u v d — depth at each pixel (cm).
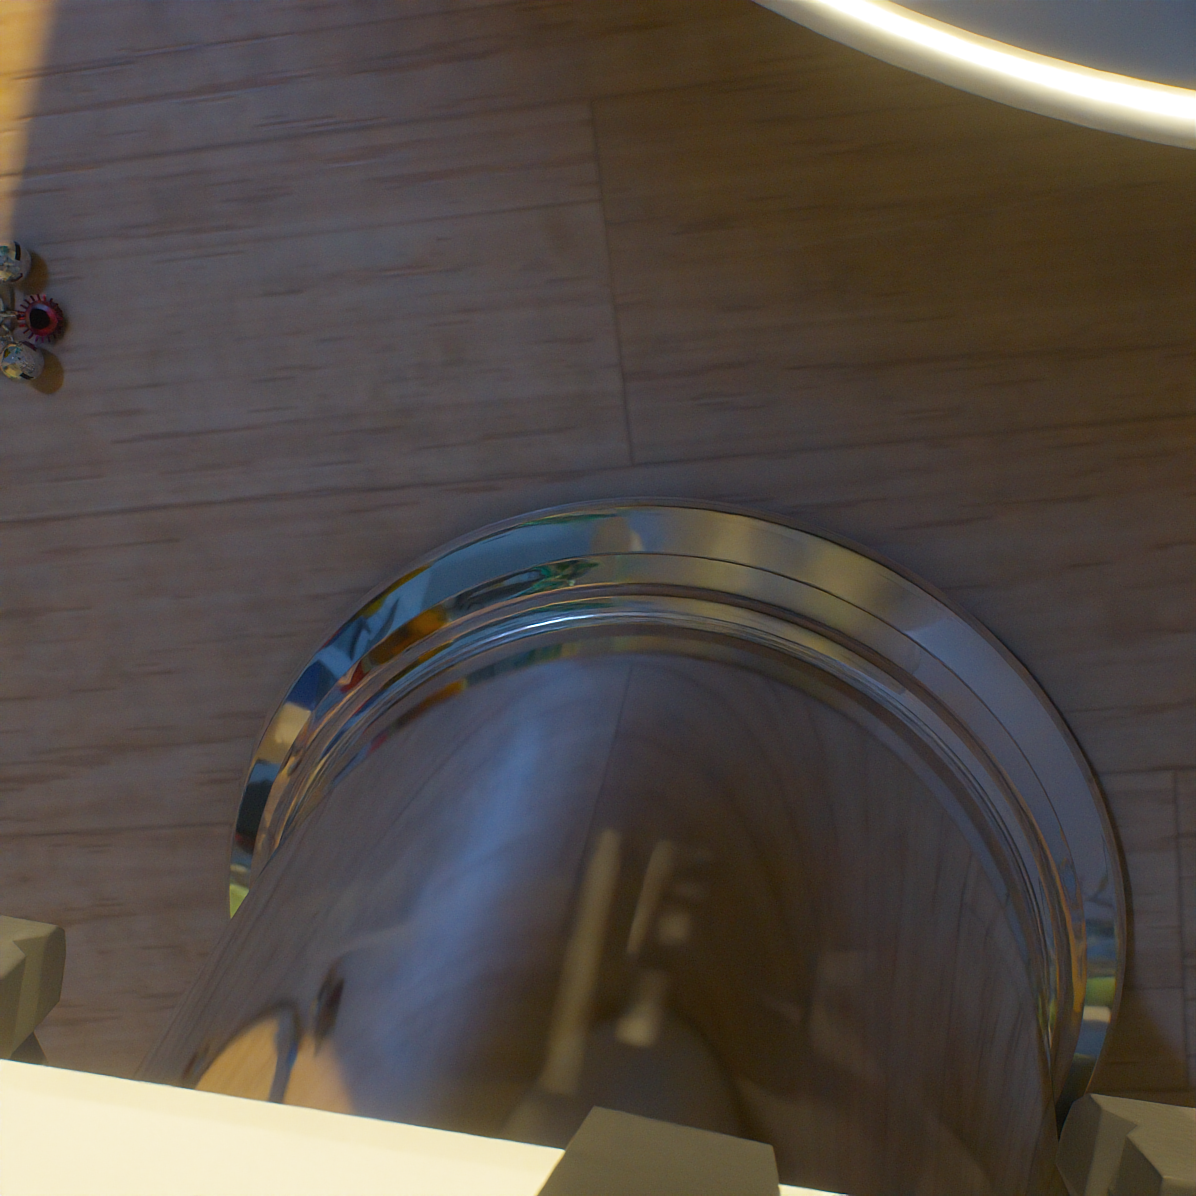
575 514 19.8
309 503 20.9
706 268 19.5
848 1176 10.8
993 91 11.1
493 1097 10.4
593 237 19.6
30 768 22.4
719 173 19.2
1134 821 20.4
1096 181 18.6
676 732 15.9
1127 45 17.4
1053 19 17.5
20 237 20.6
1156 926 20.6
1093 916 19.9
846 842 15.0
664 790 14.7
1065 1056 20.1
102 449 21.1
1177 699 19.9
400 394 20.4
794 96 18.8
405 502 20.7
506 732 16.1
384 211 19.8
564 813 14.2
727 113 19.0
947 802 17.5
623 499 19.9
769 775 15.5
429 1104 10.4
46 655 21.9
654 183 19.3
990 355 19.2
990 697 19.4
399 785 15.7
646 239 19.5
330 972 12.3
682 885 13.2
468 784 15.1
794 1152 10.7
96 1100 6.4
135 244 20.4
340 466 20.7
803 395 19.7
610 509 19.8
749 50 18.8
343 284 20.1
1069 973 19.7
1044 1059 15.9
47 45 19.9
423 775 15.7
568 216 19.5
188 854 22.3
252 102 19.7
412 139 19.6
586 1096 10.5
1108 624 19.8
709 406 19.9
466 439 20.4
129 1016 23.1
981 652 19.5
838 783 16.0
